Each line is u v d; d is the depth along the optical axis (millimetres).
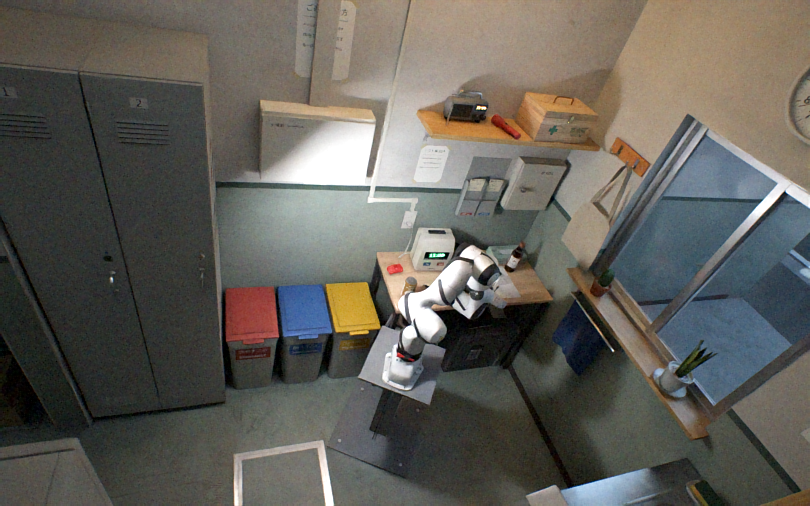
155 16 1508
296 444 2362
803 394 1450
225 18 1568
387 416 2365
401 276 2450
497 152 2311
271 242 2313
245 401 2477
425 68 1895
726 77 1653
